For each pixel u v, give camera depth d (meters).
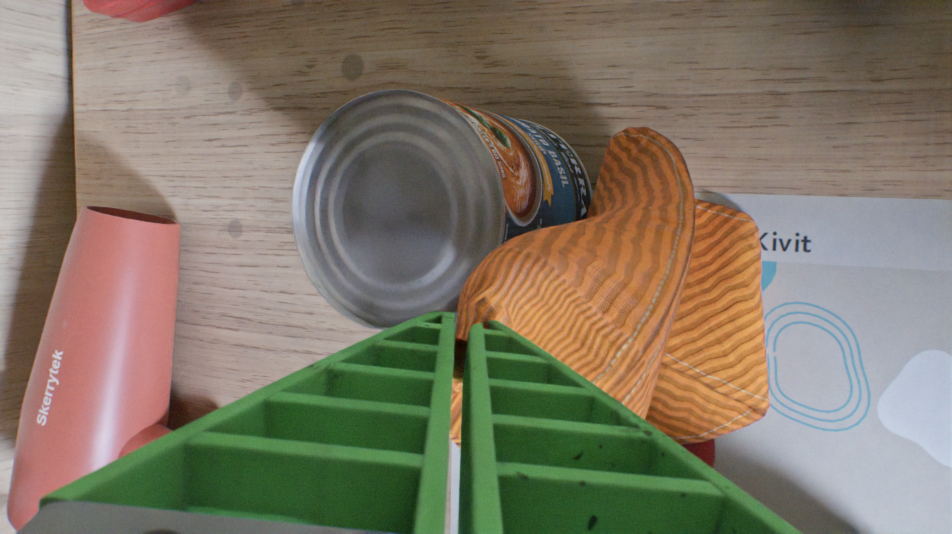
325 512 0.084
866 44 0.309
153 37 0.456
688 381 0.344
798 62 0.319
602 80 0.352
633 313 0.188
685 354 0.327
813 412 0.329
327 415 0.097
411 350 0.128
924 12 0.299
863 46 0.309
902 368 0.314
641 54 0.344
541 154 0.309
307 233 0.290
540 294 0.169
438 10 0.381
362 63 0.401
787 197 0.326
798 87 0.320
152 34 0.456
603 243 0.204
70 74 0.523
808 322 0.327
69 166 0.527
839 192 0.318
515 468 0.085
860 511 0.325
